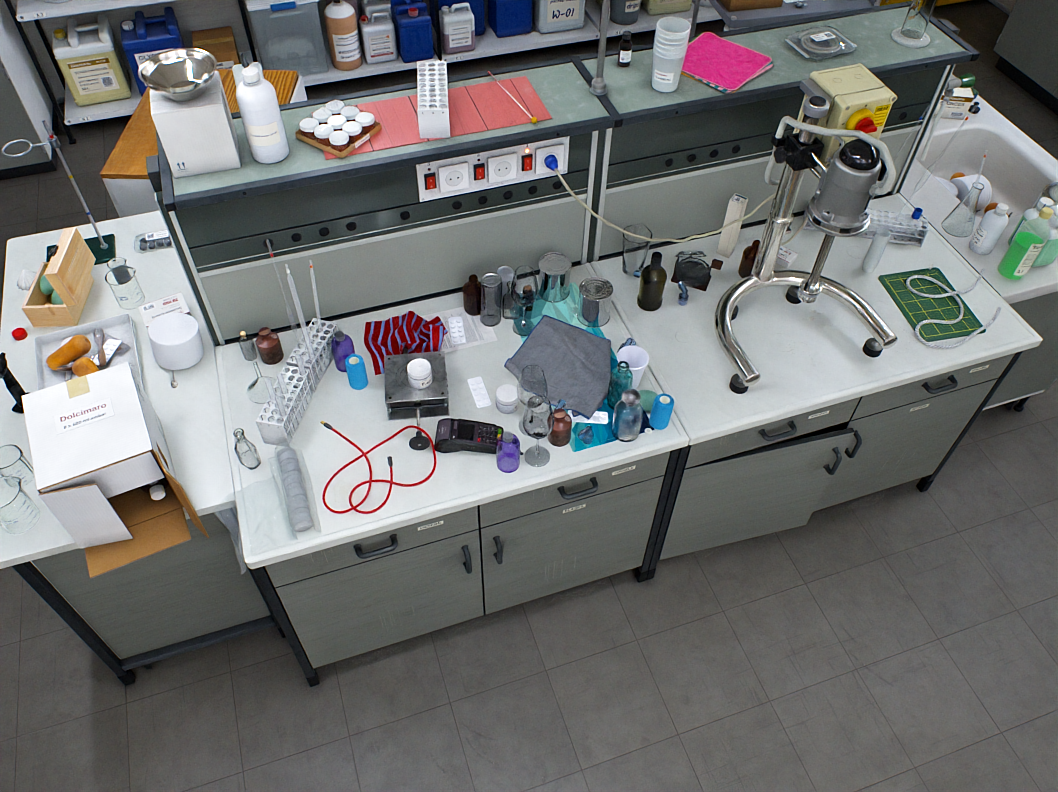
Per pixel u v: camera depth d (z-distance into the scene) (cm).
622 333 257.3
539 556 261.5
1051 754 267.1
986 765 264.7
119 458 194.4
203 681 277.3
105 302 262.0
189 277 229.9
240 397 238.9
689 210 275.4
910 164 294.3
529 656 284.7
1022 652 288.4
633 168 253.6
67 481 190.3
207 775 258.9
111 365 245.3
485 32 520.4
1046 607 299.2
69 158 456.4
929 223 293.4
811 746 267.5
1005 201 332.5
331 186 223.4
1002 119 335.5
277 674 279.2
